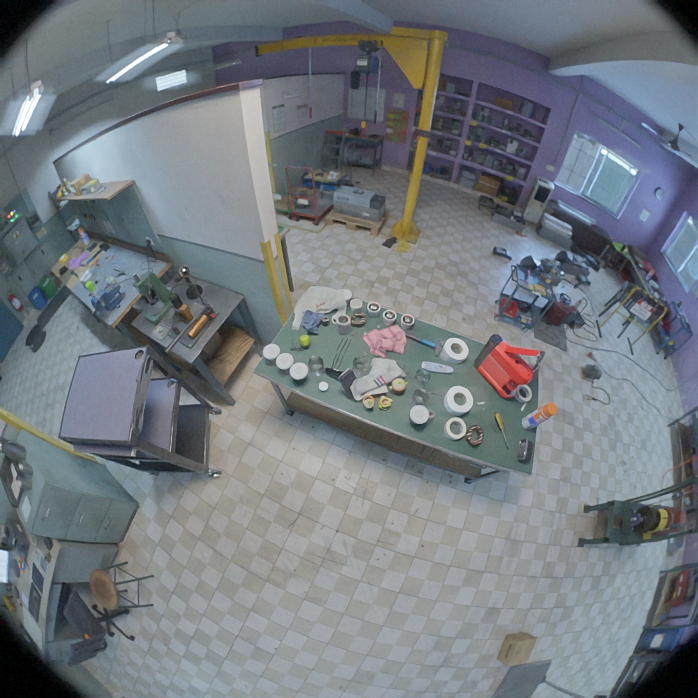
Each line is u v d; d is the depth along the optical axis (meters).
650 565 0.929
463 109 3.888
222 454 1.883
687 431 1.646
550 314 2.735
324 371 1.486
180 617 1.003
